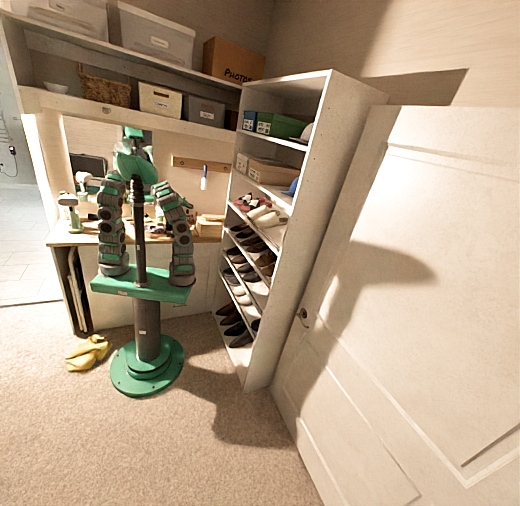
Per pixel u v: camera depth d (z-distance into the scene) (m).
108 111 1.430
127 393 1.640
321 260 1.270
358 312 1.072
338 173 1.108
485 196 0.662
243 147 1.721
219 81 1.585
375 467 1.033
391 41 0.994
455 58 0.802
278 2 1.711
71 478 1.251
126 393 1.642
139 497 1.241
